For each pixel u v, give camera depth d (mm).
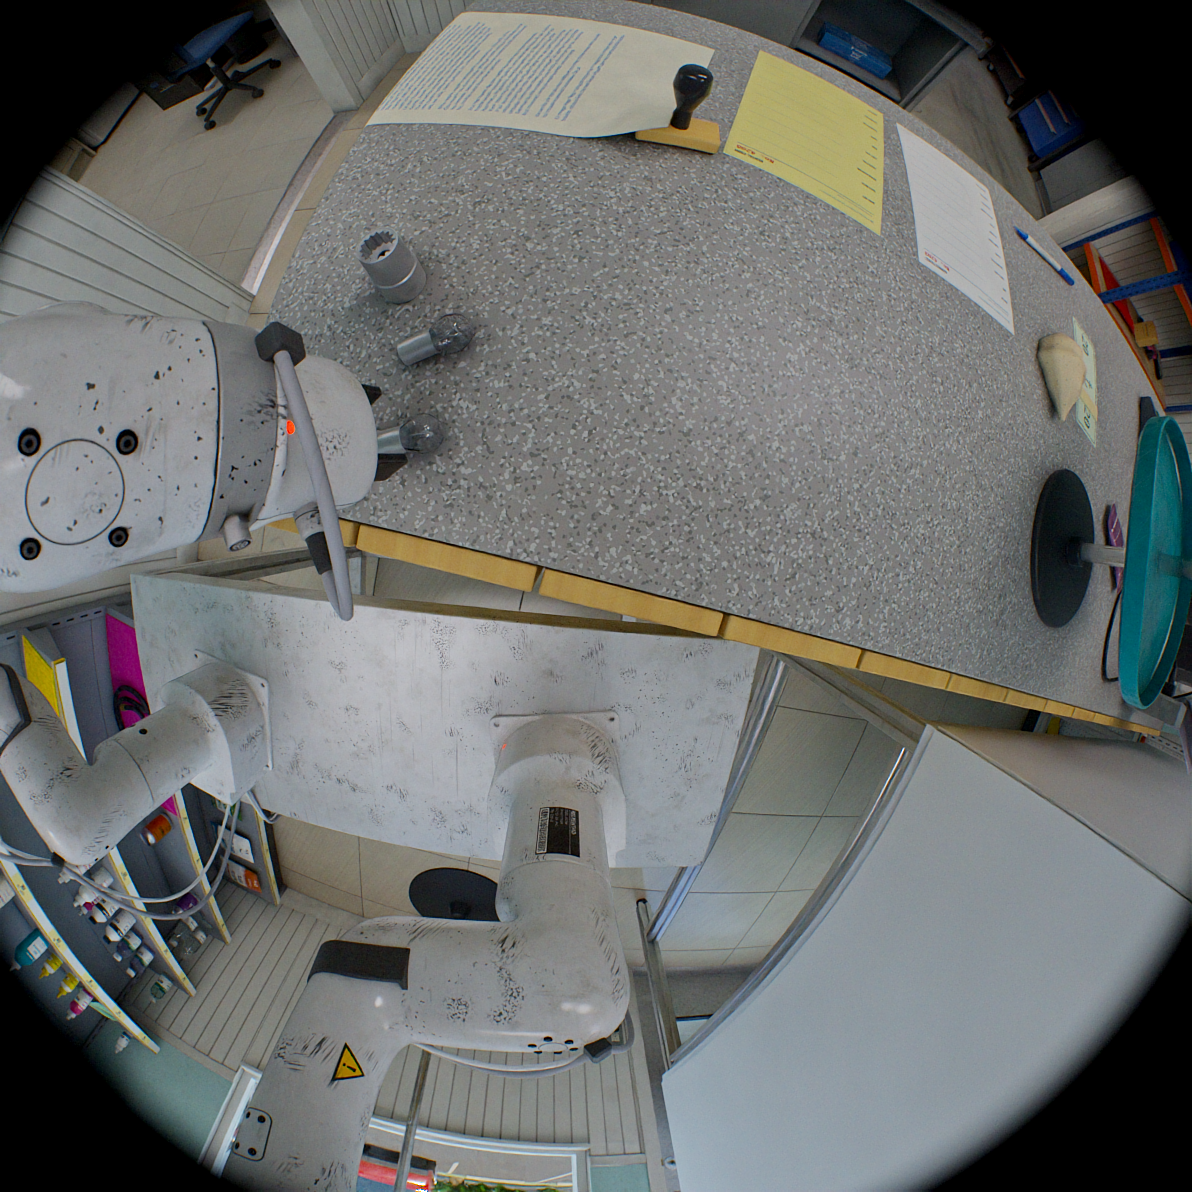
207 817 1155
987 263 203
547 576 241
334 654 378
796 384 225
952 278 208
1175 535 138
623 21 149
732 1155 320
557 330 214
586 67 166
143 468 65
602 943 174
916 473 238
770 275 210
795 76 165
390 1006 129
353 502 157
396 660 382
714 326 217
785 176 193
